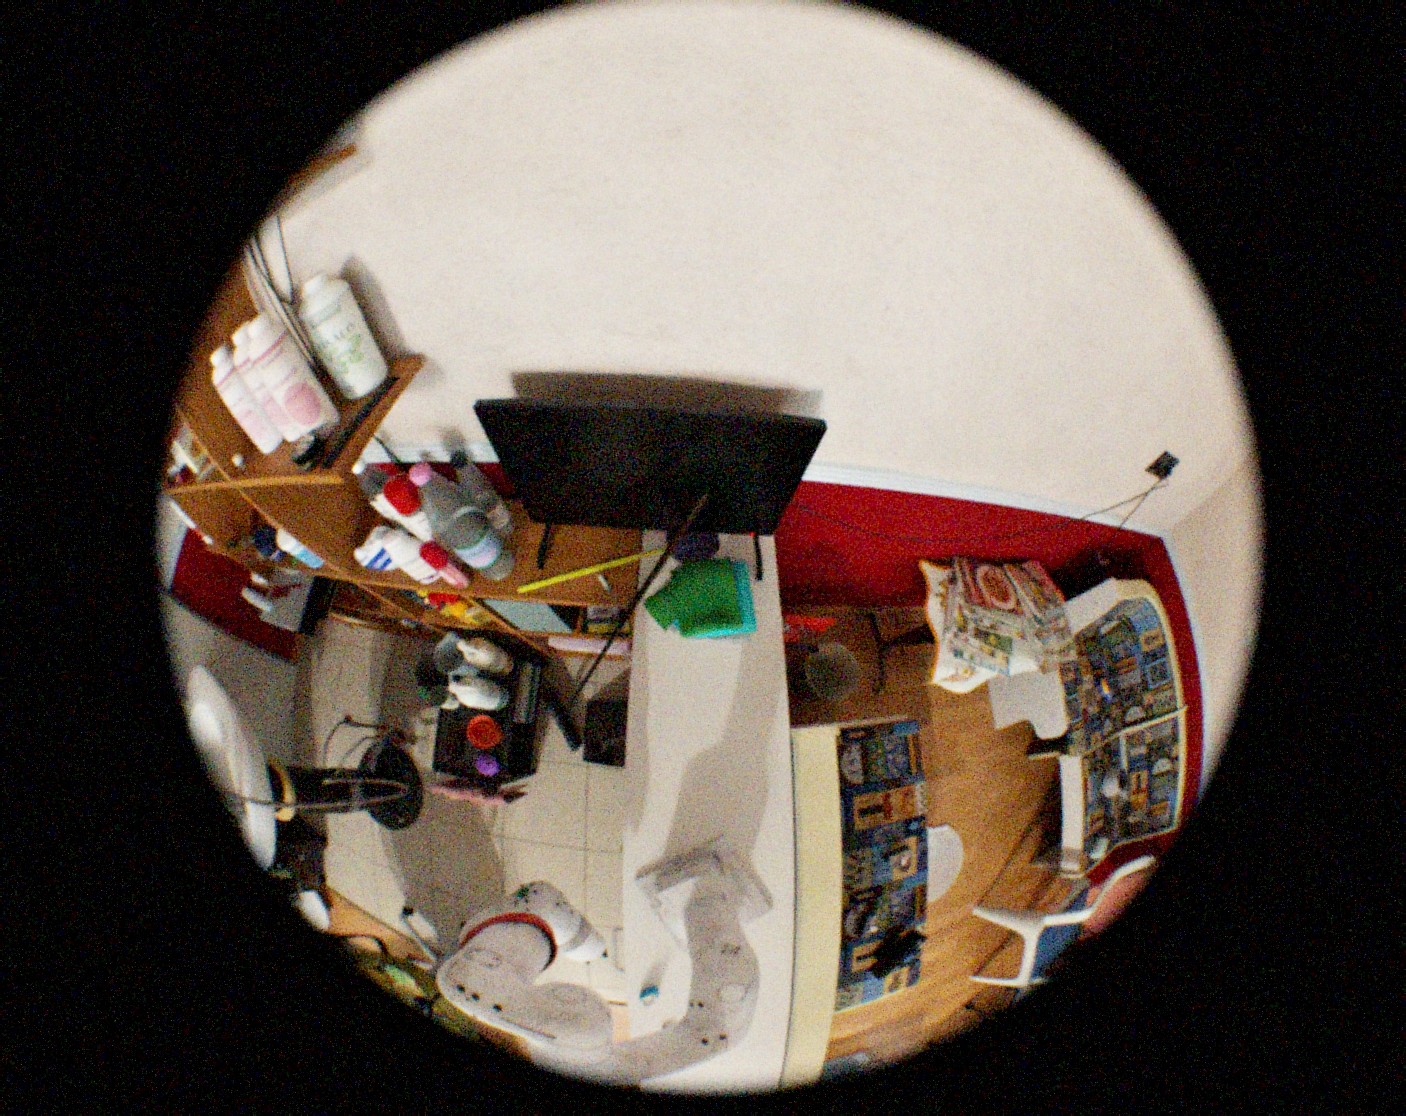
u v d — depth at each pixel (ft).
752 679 2.155
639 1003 1.017
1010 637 3.193
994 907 2.664
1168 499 2.374
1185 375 1.035
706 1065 0.670
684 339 1.571
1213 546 2.046
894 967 1.582
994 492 2.513
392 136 0.469
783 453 1.750
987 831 3.610
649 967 1.186
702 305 1.417
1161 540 3.195
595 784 3.730
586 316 1.436
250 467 0.966
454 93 0.425
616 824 3.518
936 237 1.034
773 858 1.619
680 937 1.161
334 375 1.076
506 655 3.262
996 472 2.346
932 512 2.874
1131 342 1.099
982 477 2.412
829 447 2.221
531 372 1.684
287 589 2.419
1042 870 3.075
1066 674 3.510
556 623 2.890
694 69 0.554
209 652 1.598
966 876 3.248
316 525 1.687
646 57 0.496
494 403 1.444
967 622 3.233
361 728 3.400
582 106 0.645
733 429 1.611
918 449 2.194
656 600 2.306
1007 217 0.852
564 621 2.926
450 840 2.997
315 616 2.636
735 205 1.031
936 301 1.296
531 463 1.788
